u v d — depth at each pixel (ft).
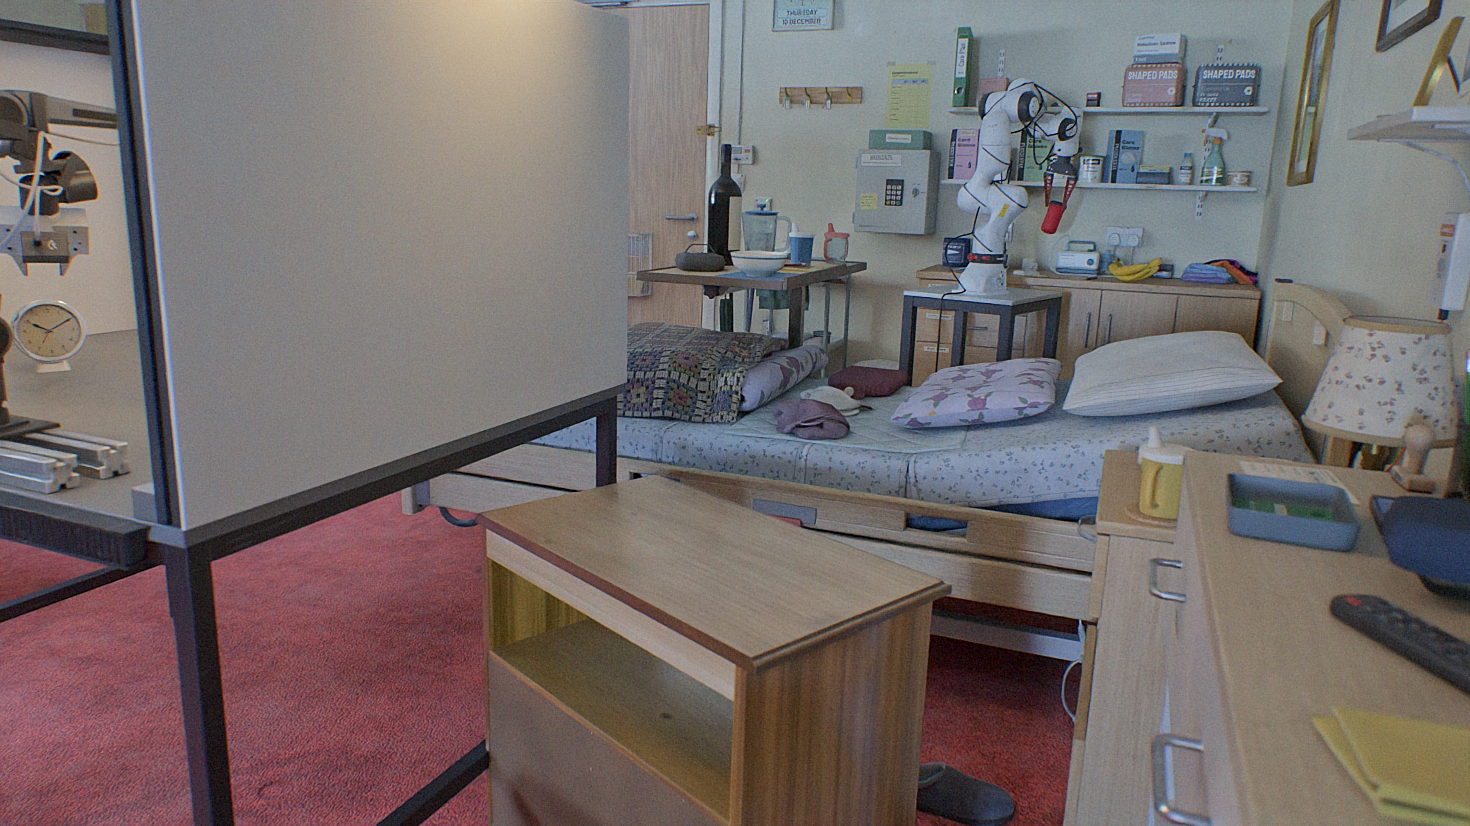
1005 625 7.446
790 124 15.516
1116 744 4.906
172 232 3.386
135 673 7.754
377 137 4.207
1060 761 6.934
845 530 7.094
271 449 3.878
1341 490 3.490
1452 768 1.874
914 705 4.663
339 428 4.196
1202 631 2.936
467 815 6.147
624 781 4.569
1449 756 1.915
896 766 4.654
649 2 15.965
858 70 14.964
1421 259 5.760
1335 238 8.305
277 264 3.804
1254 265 13.470
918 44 14.567
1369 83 7.698
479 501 8.289
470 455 5.128
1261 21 12.905
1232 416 6.440
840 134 15.251
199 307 3.515
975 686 7.956
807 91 15.254
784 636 3.964
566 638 5.589
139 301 3.435
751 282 8.192
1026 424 7.499
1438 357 4.197
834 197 15.473
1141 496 4.791
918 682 4.651
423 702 7.456
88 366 6.462
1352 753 1.930
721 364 8.261
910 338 11.862
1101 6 13.571
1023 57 14.064
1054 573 6.593
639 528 5.158
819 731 4.199
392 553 10.388
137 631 8.459
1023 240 14.536
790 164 15.638
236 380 3.693
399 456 4.557
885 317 15.531
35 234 5.490
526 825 5.365
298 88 3.801
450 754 6.793
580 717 4.789
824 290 15.821
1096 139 13.910
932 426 7.740
